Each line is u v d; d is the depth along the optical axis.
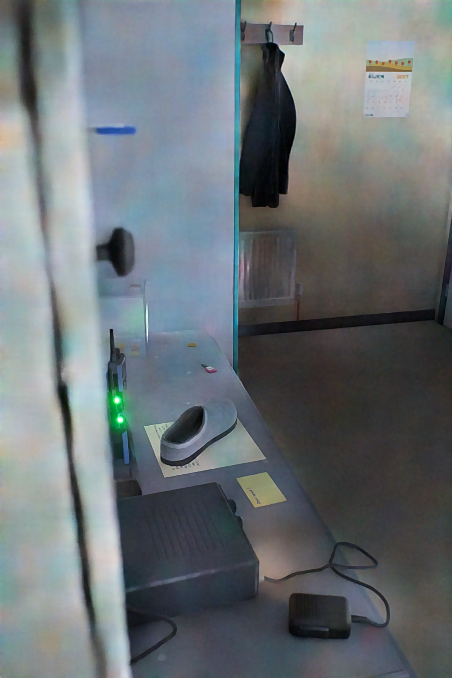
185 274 1.787
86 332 0.156
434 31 3.462
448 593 1.871
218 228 1.759
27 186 0.140
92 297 0.154
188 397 1.379
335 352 3.660
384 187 3.751
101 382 0.164
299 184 3.615
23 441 0.163
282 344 3.776
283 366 3.468
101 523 0.179
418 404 3.041
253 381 3.285
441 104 3.637
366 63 3.439
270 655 0.738
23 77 0.133
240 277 3.640
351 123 3.551
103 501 0.177
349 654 0.739
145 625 0.780
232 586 0.790
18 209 0.141
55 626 0.190
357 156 3.635
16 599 0.182
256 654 0.739
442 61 3.539
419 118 3.638
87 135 1.580
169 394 1.393
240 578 0.789
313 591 0.836
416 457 2.591
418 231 3.922
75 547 0.181
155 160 1.645
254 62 3.296
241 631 0.772
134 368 1.525
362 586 0.876
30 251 0.145
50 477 0.170
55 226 0.145
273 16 3.229
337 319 4.015
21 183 0.139
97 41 1.503
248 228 3.642
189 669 0.719
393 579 1.929
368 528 2.162
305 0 3.236
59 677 0.198
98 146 1.597
